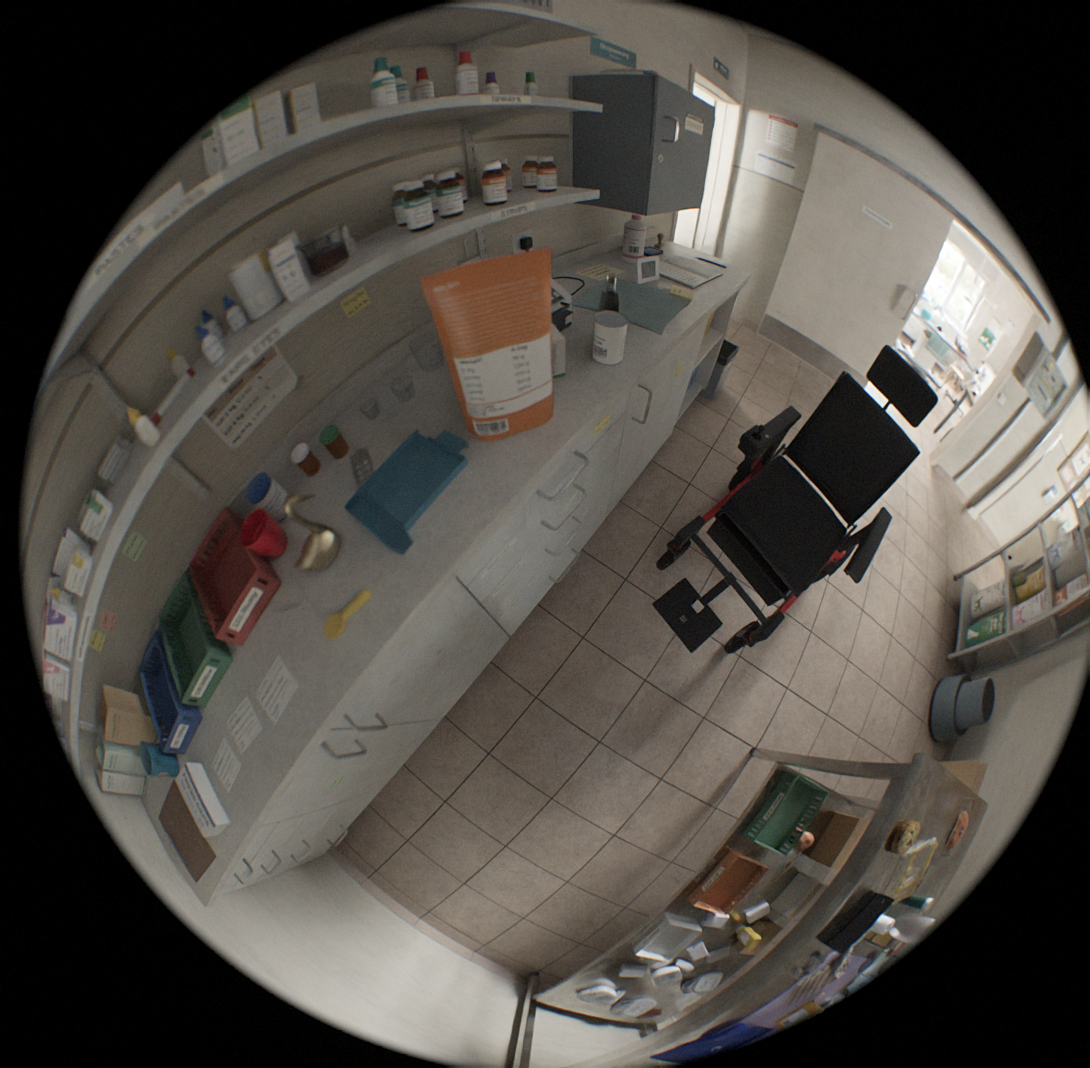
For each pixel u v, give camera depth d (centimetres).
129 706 23.4
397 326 68.9
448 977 41.9
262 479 49.3
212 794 28.2
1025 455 77.3
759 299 210.2
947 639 118.8
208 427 40.4
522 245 77.8
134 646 31.5
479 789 108.0
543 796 107.3
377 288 57.0
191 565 44.6
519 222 72.2
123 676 26.6
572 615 139.2
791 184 108.6
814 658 126.3
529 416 61.3
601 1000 36.5
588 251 101.2
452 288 37.8
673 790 106.7
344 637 47.4
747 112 71.4
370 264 34.4
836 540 96.1
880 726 105.6
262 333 28.0
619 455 107.5
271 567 51.8
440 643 72.4
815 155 72.7
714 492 163.9
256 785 33.2
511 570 85.0
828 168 75.5
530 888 87.0
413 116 20.1
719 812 100.1
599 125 46.9
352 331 59.5
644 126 42.5
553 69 27.0
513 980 52.1
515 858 94.1
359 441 64.7
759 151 98.9
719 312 137.8
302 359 53.0
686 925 58.1
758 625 119.4
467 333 43.0
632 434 106.4
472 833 98.8
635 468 138.2
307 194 27.1
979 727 65.2
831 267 141.4
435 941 62.6
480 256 71.6
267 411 52.2
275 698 41.6
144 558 33.5
